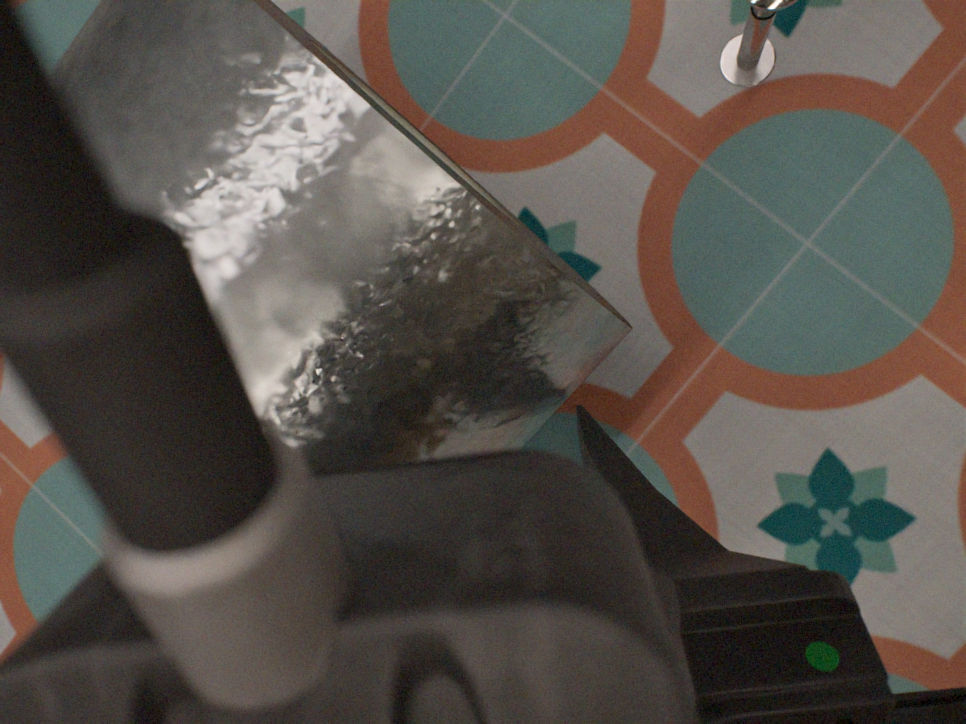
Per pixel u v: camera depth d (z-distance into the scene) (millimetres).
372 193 137
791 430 258
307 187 137
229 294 141
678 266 264
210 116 138
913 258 249
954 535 248
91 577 57
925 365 249
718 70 259
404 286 143
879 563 253
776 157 256
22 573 322
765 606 125
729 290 261
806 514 258
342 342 145
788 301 257
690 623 127
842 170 252
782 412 258
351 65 286
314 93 134
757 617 127
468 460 69
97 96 148
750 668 123
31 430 319
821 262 254
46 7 312
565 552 52
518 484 62
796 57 254
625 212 267
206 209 139
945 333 247
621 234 268
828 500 256
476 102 277
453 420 163
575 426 273
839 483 255
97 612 51
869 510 254
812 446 257
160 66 142
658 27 263
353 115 134
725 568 134
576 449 273
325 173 136
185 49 140
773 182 257
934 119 246
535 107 272
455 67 278
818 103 253
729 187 260
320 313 143
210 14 139
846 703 118
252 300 141
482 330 153
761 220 258
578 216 270
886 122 249
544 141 272
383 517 60
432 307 146
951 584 249
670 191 264
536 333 159
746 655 125
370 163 136
